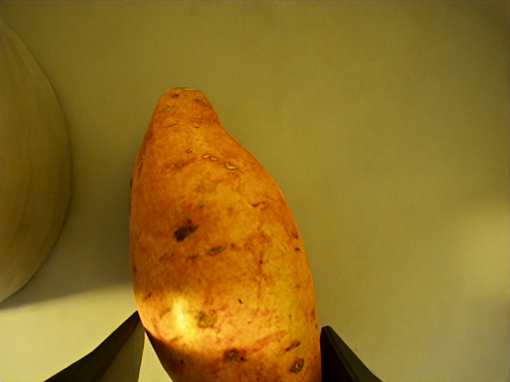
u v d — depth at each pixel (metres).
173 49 0.124
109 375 0.090
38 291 0.132
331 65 0.130
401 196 0.140
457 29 0.132
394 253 0.144
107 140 0.126
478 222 0.145
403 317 0.149
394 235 0.143
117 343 0.098
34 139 0.092
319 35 0.128
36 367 0.137
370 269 0.144
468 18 0.132
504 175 0.143
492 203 0.145
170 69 0.125
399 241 0.143
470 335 0.153
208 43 0.124
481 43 0.134
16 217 0.090
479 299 0.151
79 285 0.133
